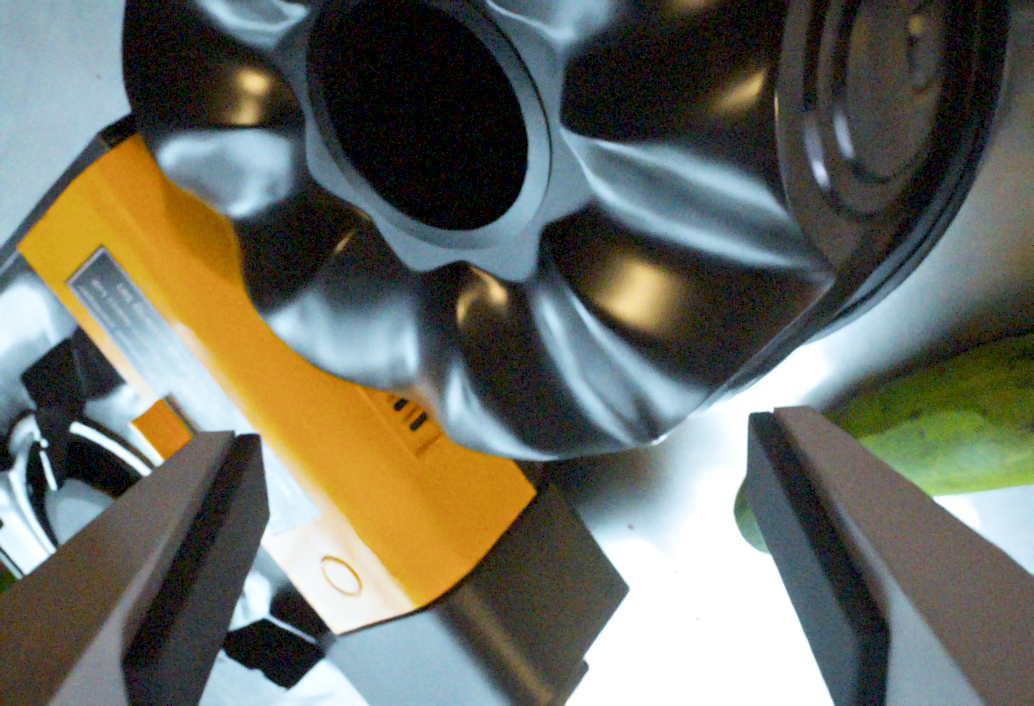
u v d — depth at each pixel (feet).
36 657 0.205
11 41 1.954
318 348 1.318
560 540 1.715
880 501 0.255
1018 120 1.196
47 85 1.967
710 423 1.618
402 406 1.619
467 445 1.277
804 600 0.263
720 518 1.704
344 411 1.567
